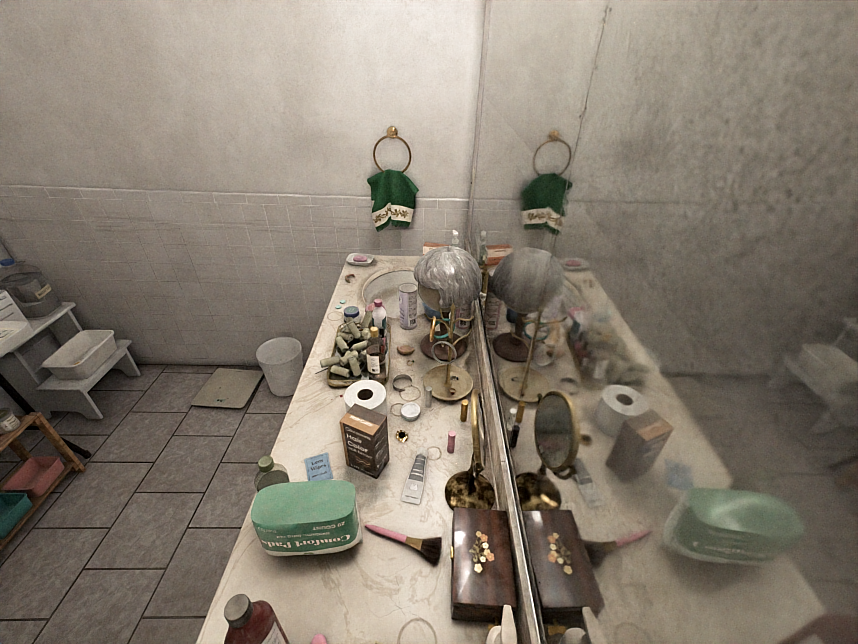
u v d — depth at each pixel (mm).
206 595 1497
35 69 1618
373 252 2058
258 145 1771
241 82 1633
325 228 1983
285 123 1719
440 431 1088
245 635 559
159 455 1980
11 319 1900
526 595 687
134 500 1789
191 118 1711
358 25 1524
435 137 1747
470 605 696
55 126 1736
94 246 2047
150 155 1799
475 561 746
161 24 1529
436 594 772
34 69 1618
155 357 2480
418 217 1948
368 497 928
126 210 1938
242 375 2410
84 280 2163
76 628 1417
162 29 1538
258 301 2235
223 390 2306
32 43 1570
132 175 1851
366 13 1503
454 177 1846
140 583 1528
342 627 728
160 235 2010
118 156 1803
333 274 2133
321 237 2011
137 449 2004
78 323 2329
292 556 823
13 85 1651
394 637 717
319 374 1260
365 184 1866
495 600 697
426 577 796
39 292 1996
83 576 1546
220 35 1545
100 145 1778
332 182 1862
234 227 1982
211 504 1778
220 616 739
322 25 1524
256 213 1940
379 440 913
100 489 1830
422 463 978
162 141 1765
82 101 1680
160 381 2390
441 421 1116
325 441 1053
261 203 1911
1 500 1660
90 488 1833
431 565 814
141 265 2108
